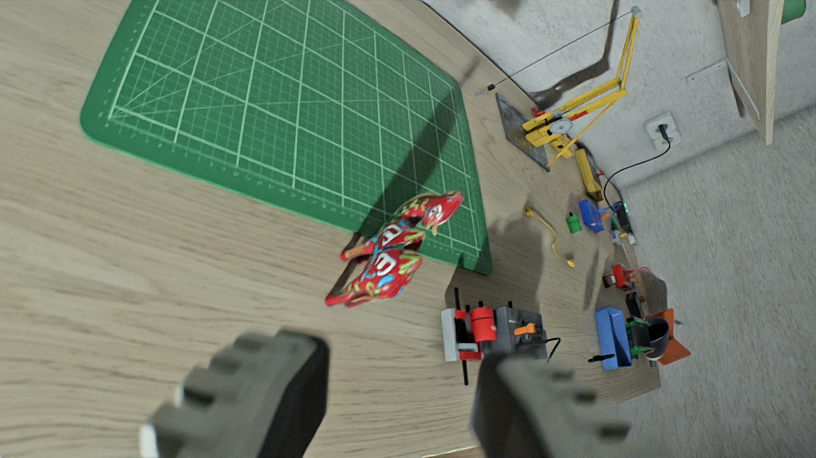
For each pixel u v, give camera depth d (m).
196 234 0.264
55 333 0.176
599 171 1.219
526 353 0.099
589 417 0.068
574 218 0.796
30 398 0.158
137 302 0.219
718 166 1.152
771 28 0.493
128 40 0.258
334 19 0.461
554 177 0.845
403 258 0.296
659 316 1.019
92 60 0.235
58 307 0.181
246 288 0.279
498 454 0.079
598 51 0.816
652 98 0.954
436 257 0.446
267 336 0.091
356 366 0.324
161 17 0.285
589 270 0.824
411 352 0.374
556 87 0.921
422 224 0.319
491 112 0.710
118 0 0.261
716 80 0.878
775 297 0.941
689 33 0.747
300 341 0.093
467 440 0.386
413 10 0.635
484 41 0.793
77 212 0.205
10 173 0.181
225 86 0.317
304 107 0.377
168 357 0.221
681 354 0.957
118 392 0.191
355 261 0.363
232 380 0.069
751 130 1.077
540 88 0.923
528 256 0.621
